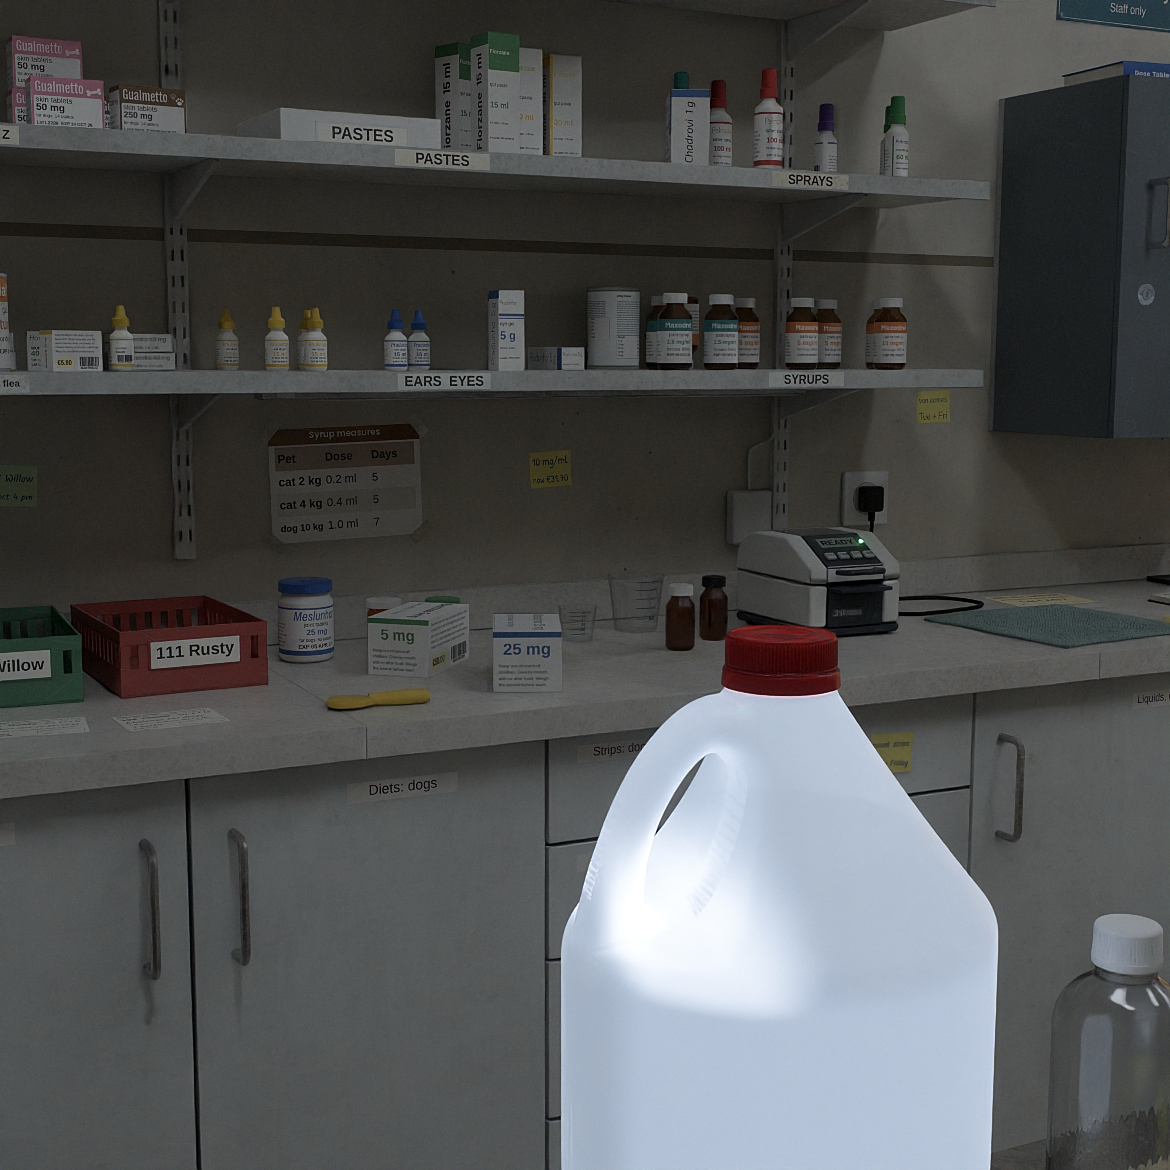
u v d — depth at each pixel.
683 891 0.627
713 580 2.272
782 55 2.474
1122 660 2.224
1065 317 2.567
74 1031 1.690
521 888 1.897
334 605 2.266
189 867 1.734
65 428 2.097
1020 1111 2.280
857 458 2.635
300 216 2.197
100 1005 1.699
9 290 2.048
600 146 2.375
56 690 1.860
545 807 1.908
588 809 1.923
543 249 2.355
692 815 0.648
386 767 1.806
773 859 0.584
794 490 2.590
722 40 2.440
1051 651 2.210
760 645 0.606
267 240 2.181
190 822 1.718
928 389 2.680
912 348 2.656
